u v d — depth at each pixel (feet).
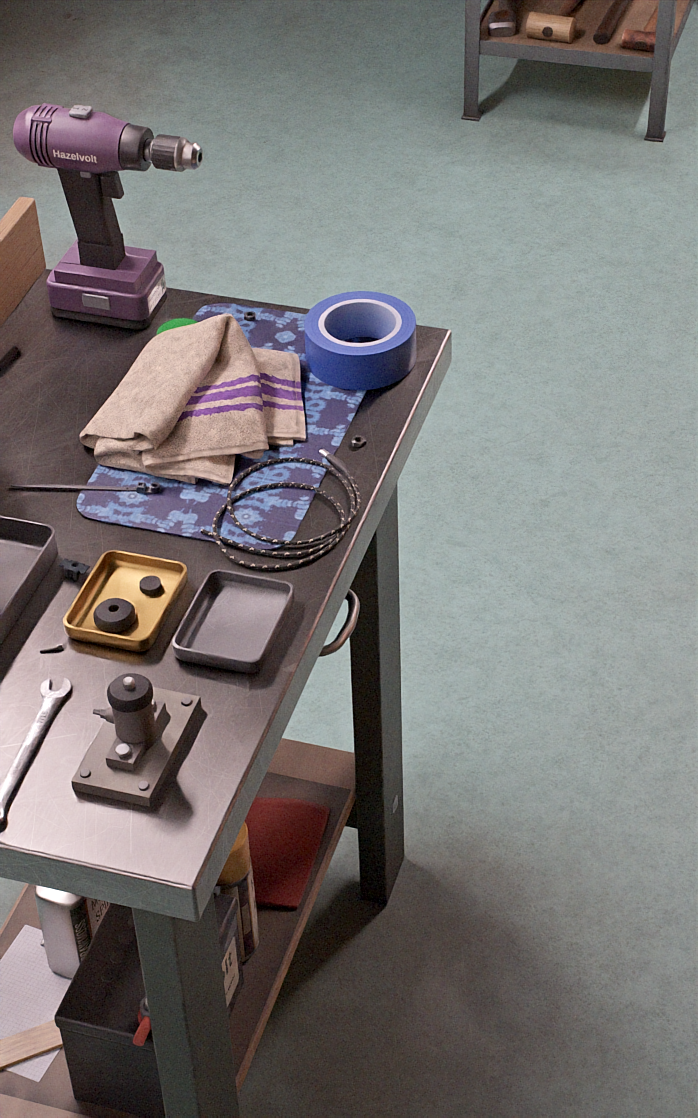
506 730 9.110
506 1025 7.874
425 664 9.463
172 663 5.546
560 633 9.598
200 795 5.160
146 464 6.129
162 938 5.408
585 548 10.076
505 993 7.990
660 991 7.976
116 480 6.181
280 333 6.775
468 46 13.191
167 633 5.642
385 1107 7.608
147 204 12.838
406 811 8.750
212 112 13.754
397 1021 7.904
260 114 13.711
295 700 5.571
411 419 6.401
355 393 6.493
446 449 10.749
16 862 5.083
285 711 5.484
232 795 5.156
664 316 11.653
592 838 8.597
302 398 6.482
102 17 14.925
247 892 7.042
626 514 10.273
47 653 5.595
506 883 8.421
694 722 9.111
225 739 5.312
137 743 5.212
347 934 8.241
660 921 8.243
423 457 10.702
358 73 14.121
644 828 8.632
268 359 6.516
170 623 5.674
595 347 11.437
